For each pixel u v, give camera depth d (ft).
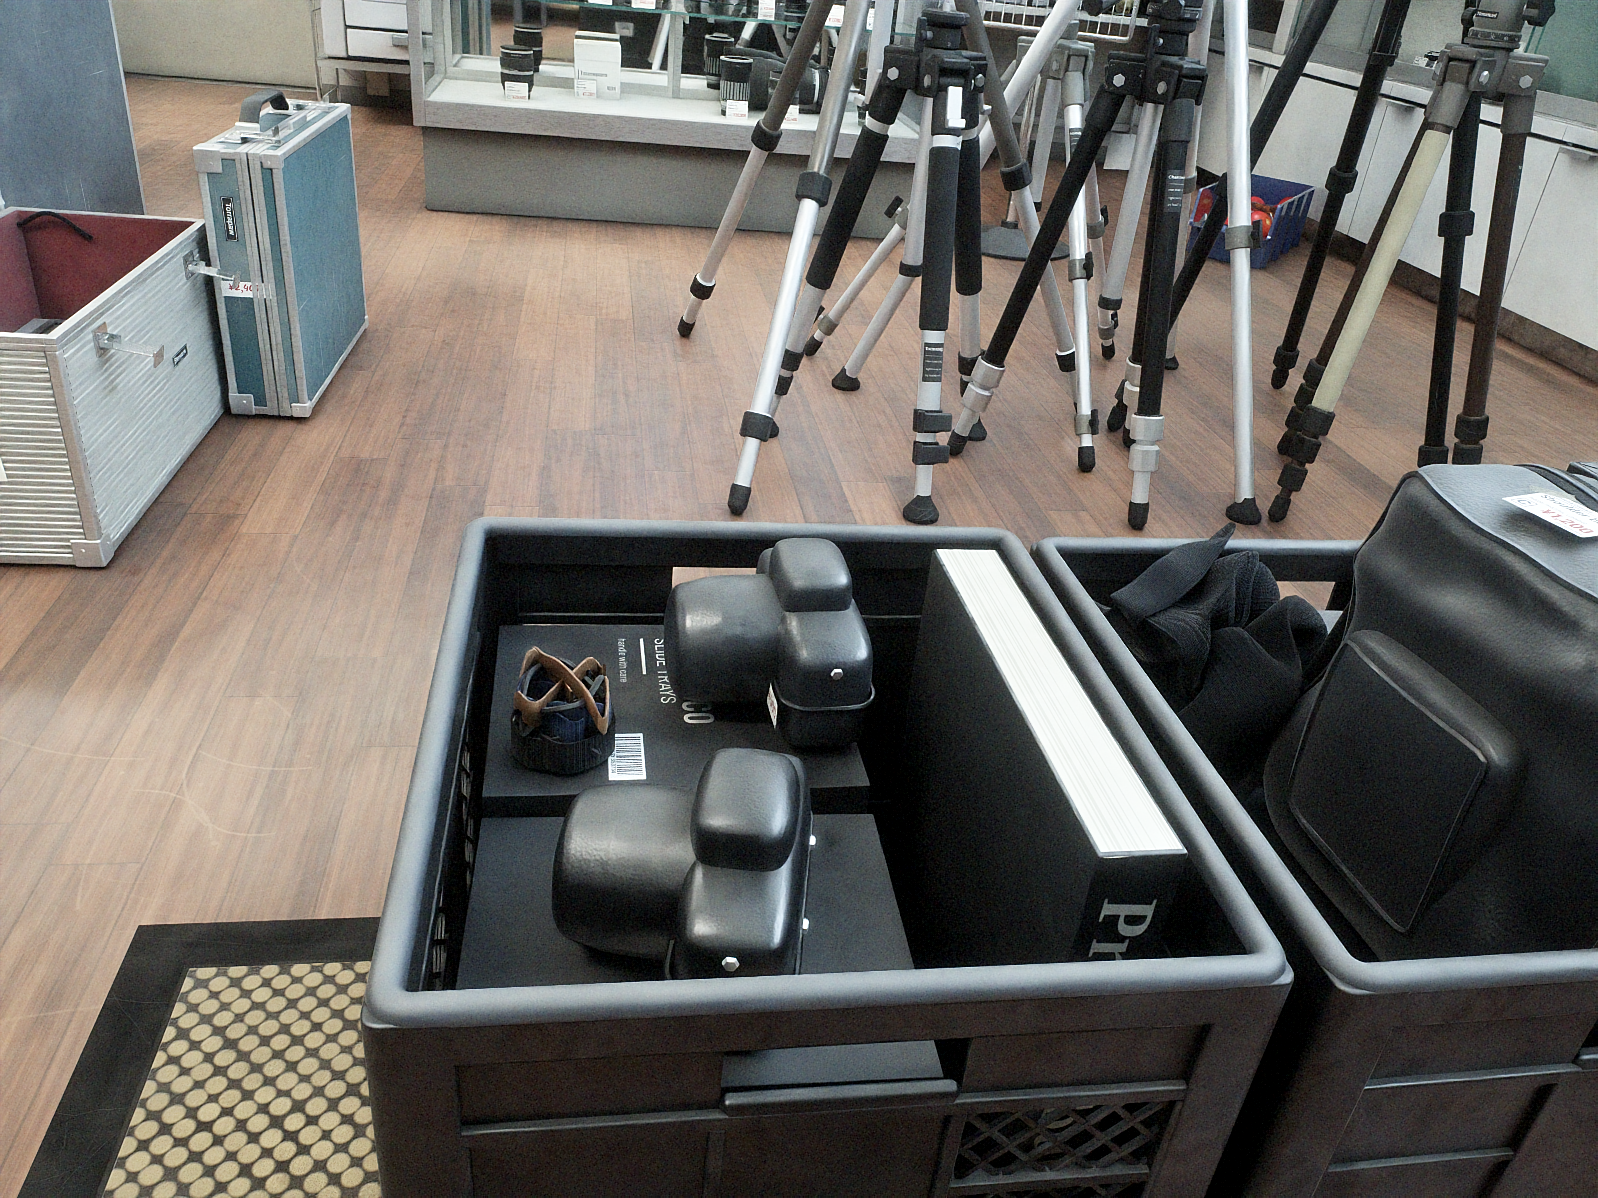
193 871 3.070
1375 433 6.882
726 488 5.390
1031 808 2.062
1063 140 14.241
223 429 5.421
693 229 9.569
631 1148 1.756
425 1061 1.578
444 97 9.063
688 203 9.526
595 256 8.582
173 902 2.973
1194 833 2.003
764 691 2.494
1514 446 6.918
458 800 2.398
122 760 3.412
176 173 9.534
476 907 2.079
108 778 3.342
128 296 4.448
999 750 2.218
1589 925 2.037
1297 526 5.632
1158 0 4.872
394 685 3.851
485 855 2.191
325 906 3.010
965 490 5.625
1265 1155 1.971
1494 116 8.983
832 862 2.264
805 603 2.438
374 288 7.439
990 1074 1.791
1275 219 10.027
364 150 10.990
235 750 3.498
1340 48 11.927
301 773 3.438
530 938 2.029
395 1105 1.611
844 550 2.888
